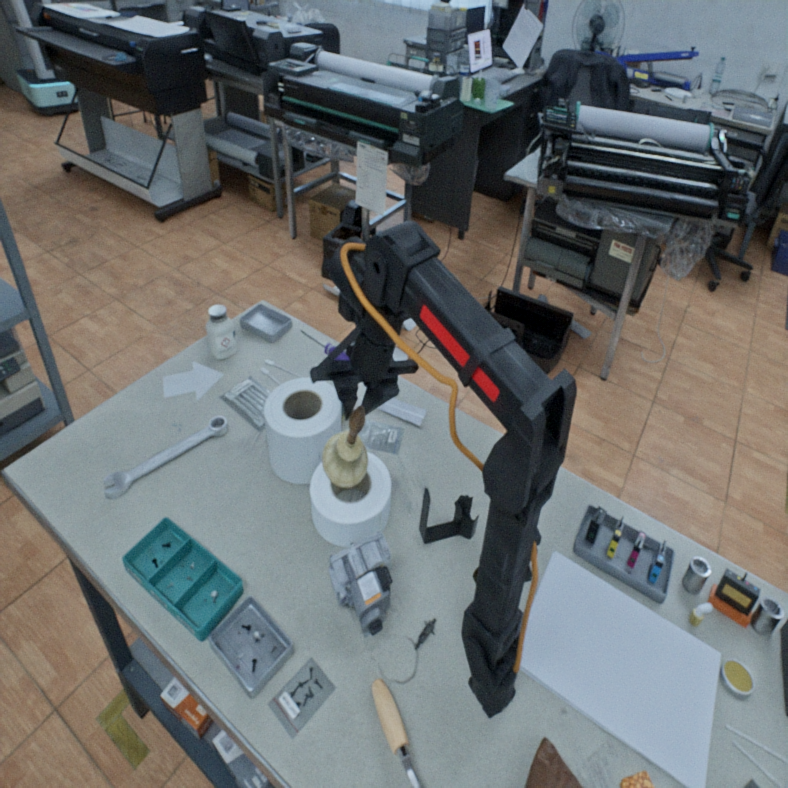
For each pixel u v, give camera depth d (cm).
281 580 90.4
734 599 89.1
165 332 280.9
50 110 517.1
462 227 378.1
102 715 149.8
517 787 70.9
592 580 93.7
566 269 260.5
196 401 120.4
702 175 232.6
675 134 242.1
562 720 77.3
